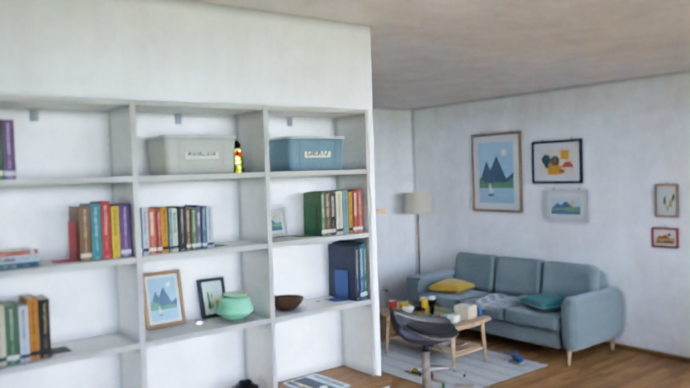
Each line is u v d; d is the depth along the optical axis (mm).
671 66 5537
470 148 7823
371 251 3322
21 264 2374
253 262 3061
